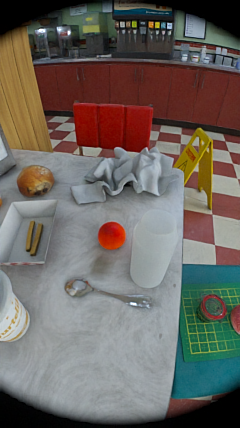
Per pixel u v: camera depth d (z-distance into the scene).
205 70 2.066
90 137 0.914
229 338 0.465
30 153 0.660
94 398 0.210
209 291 0.564
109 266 0.349
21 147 0.826
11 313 0.217
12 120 0.736
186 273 0.611
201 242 1.282
